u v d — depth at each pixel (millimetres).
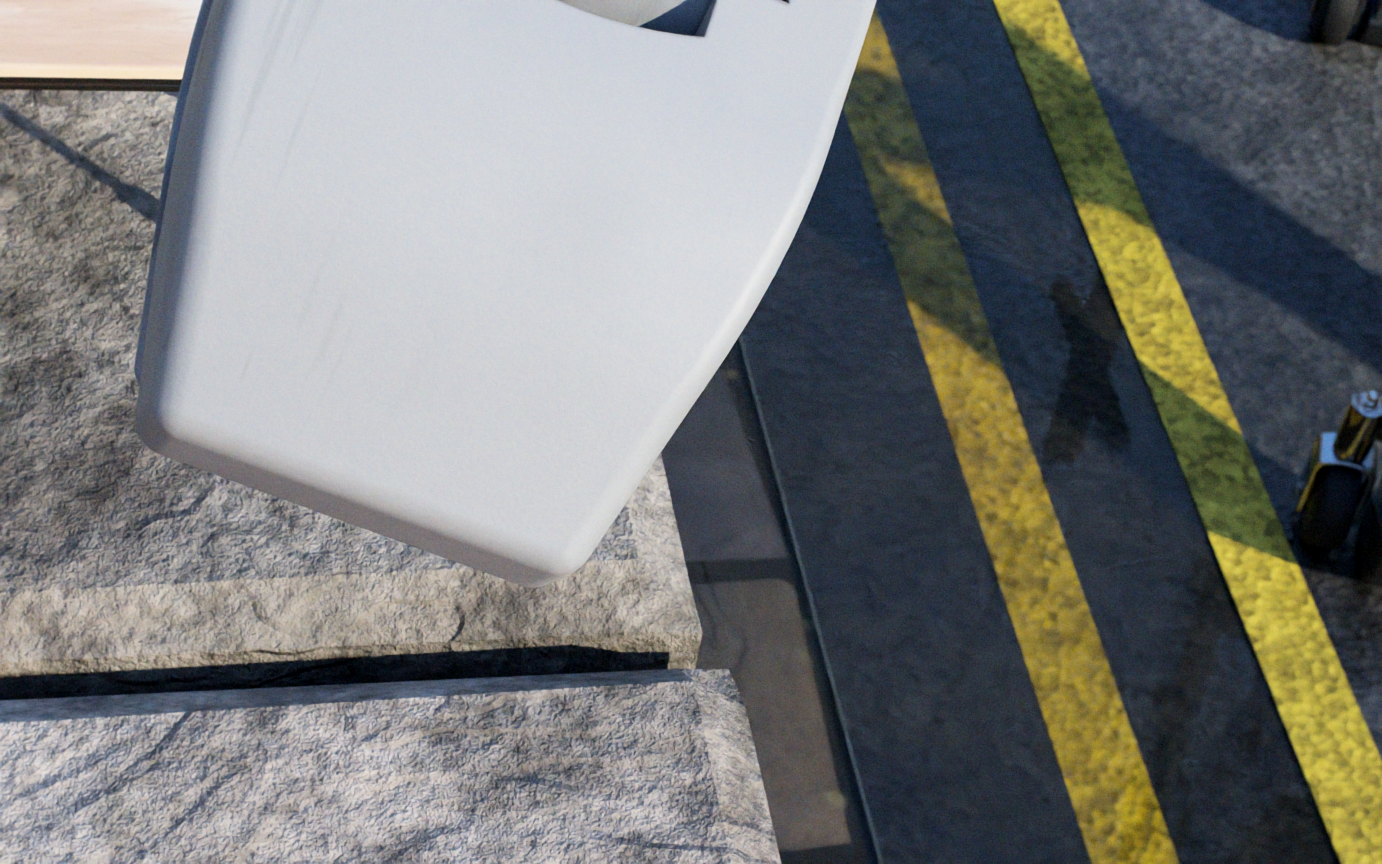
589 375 375
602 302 373
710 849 551
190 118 372
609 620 600
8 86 604
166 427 368
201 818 541
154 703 564
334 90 364
